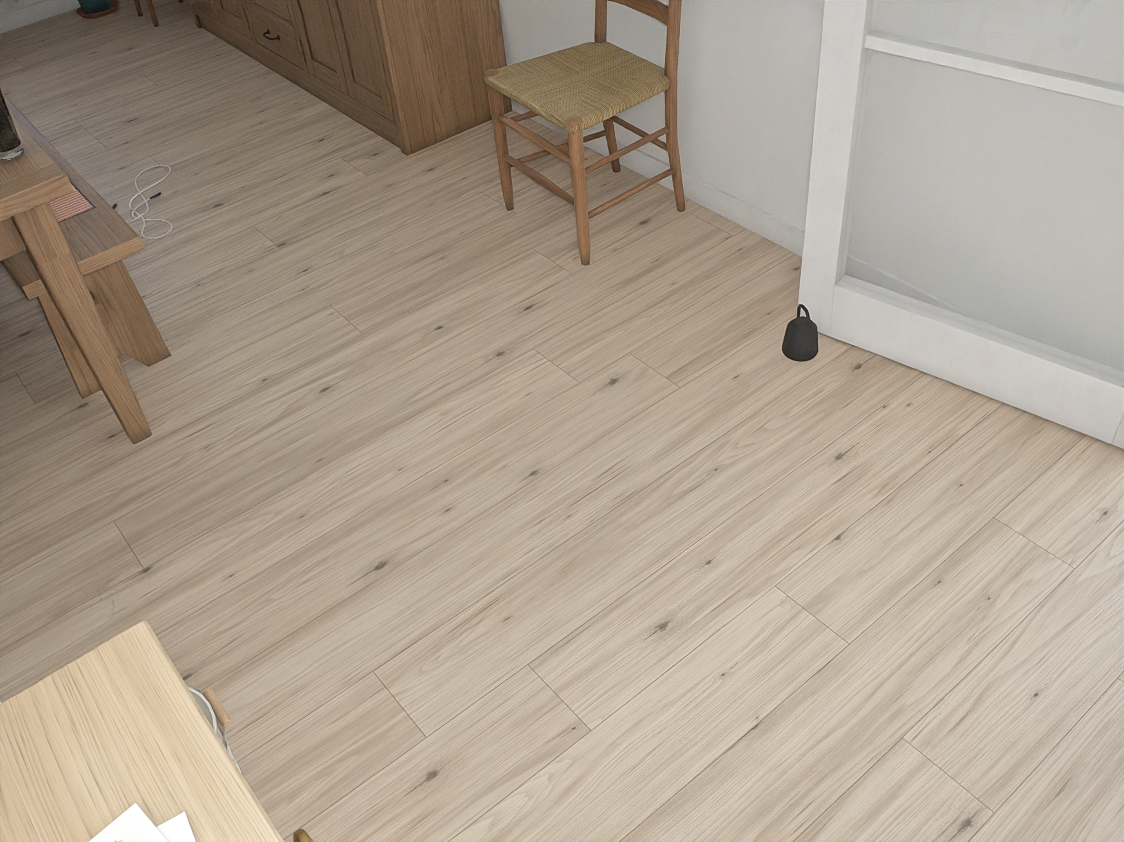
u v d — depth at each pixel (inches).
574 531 86.55
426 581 83.78
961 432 91.57
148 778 29.72
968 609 77.52
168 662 32.79
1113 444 88.35
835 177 91.04
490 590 82.59
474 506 89.58
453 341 107.27
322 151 141.76
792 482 88.72
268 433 98.83
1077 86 73.35
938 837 64.78
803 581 80.78
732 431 94.00
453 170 134.61
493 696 75.26
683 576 82.11
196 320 113.91
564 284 113.33
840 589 79.91
